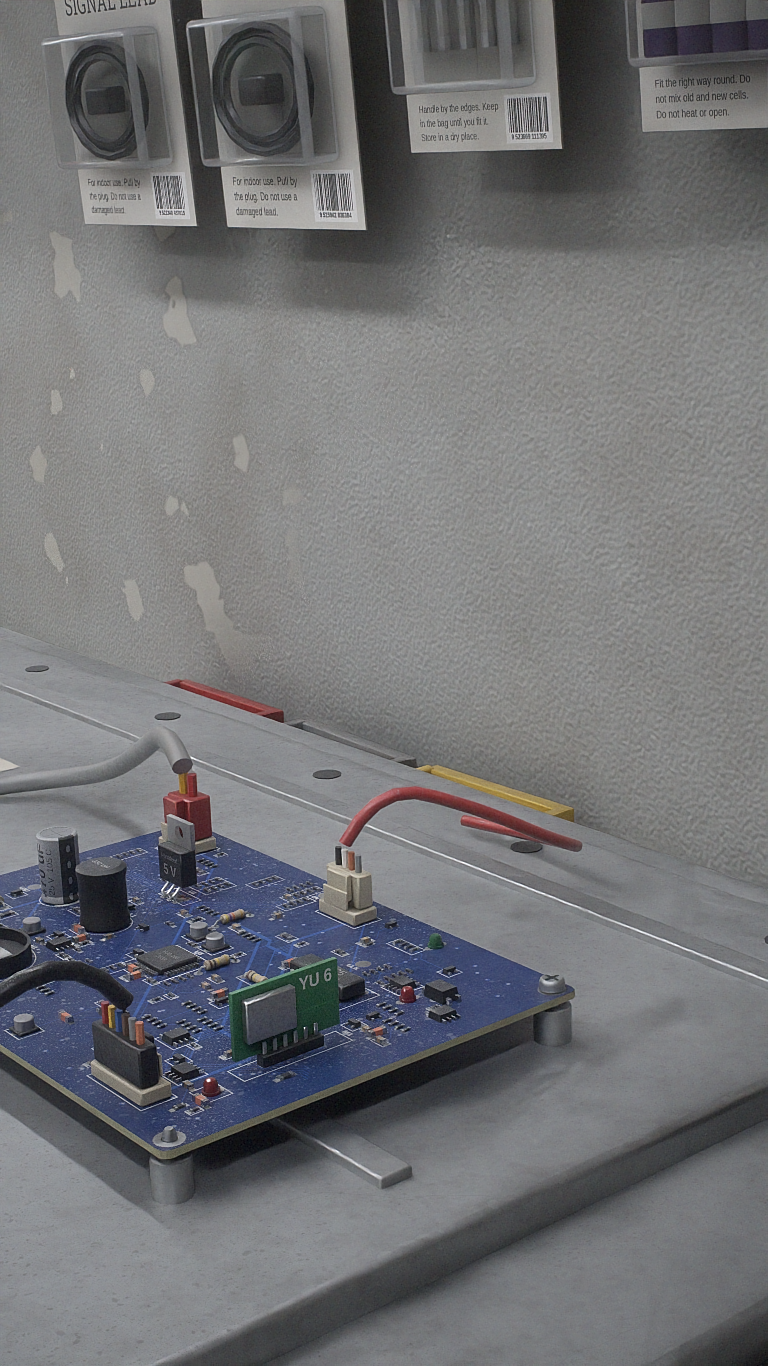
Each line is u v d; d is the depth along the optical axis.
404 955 0.446
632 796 0.791
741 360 0.703
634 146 0.724
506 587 0.827
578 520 0.785
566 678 0.808
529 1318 0.341
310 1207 0.364
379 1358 0.332
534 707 0.828
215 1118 0.374
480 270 0.802
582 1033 0.430
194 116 0.939
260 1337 0.330
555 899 0.500
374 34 0.826
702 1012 0.438
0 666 0.753
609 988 0.452
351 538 0.905
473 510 0.834
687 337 0.721
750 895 0.525
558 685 0.813
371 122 0.838
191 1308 0.334
